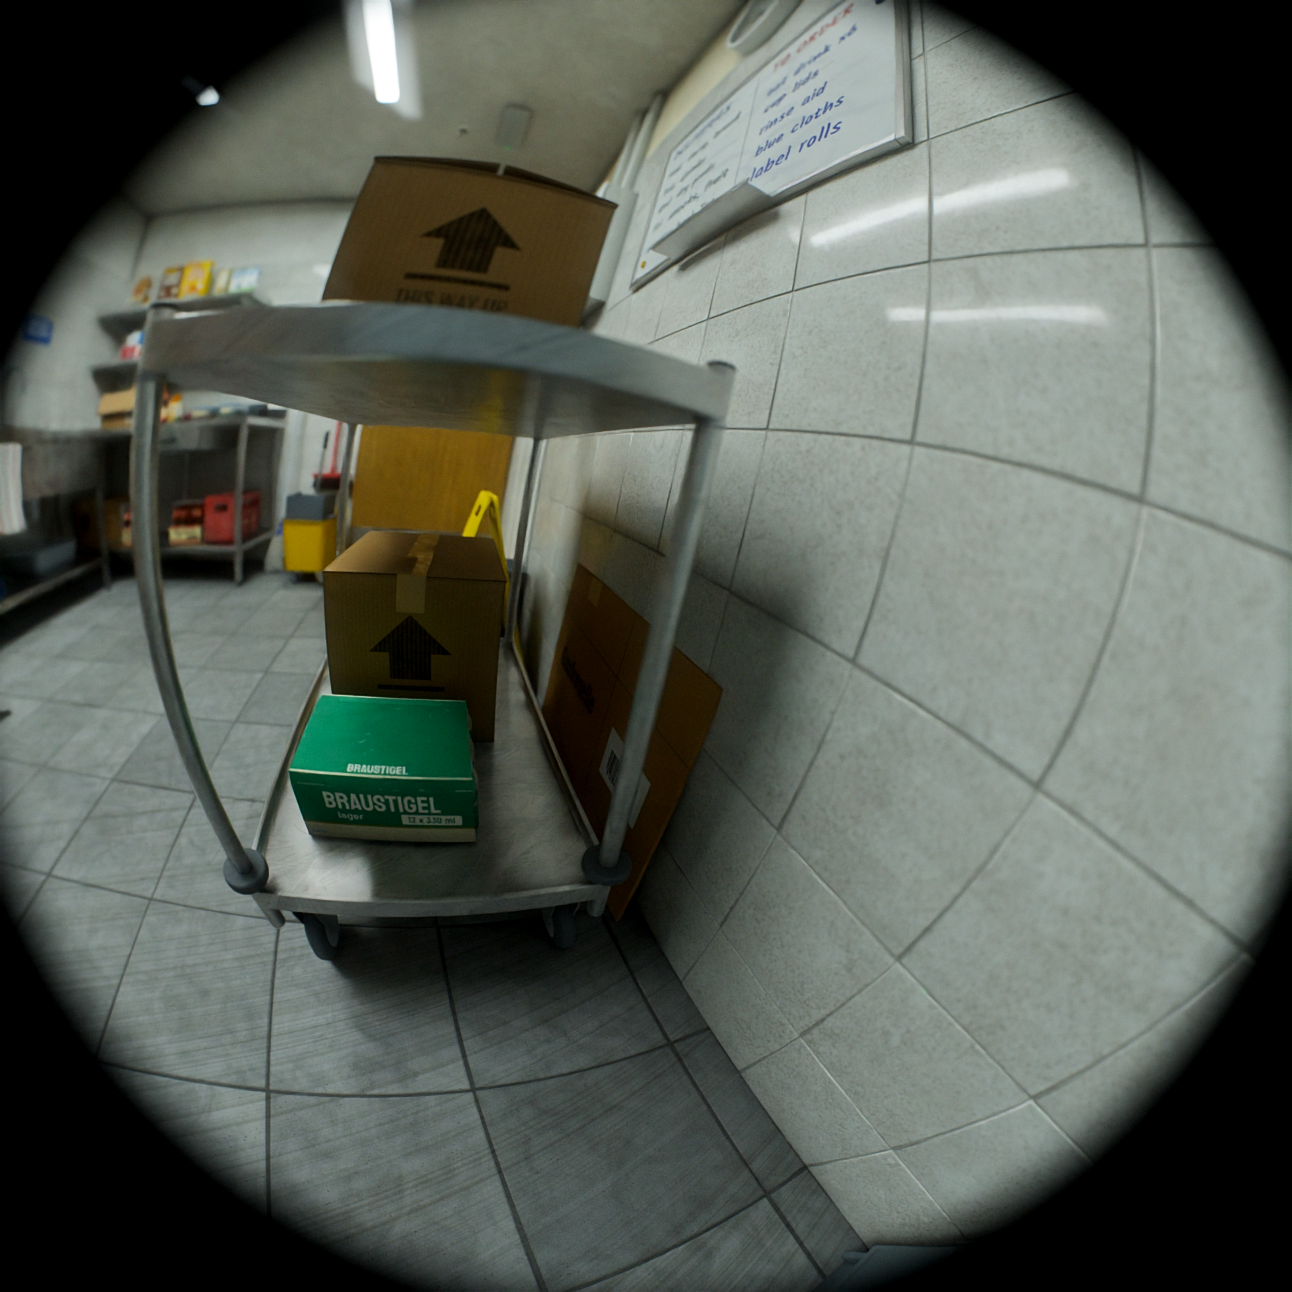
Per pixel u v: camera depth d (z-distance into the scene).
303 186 0.913
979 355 0.210
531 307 0.284
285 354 0.163
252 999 0.268
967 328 0.212
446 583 0.603
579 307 0.301
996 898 0.194
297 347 0.165
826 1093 0.256
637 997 0.520
